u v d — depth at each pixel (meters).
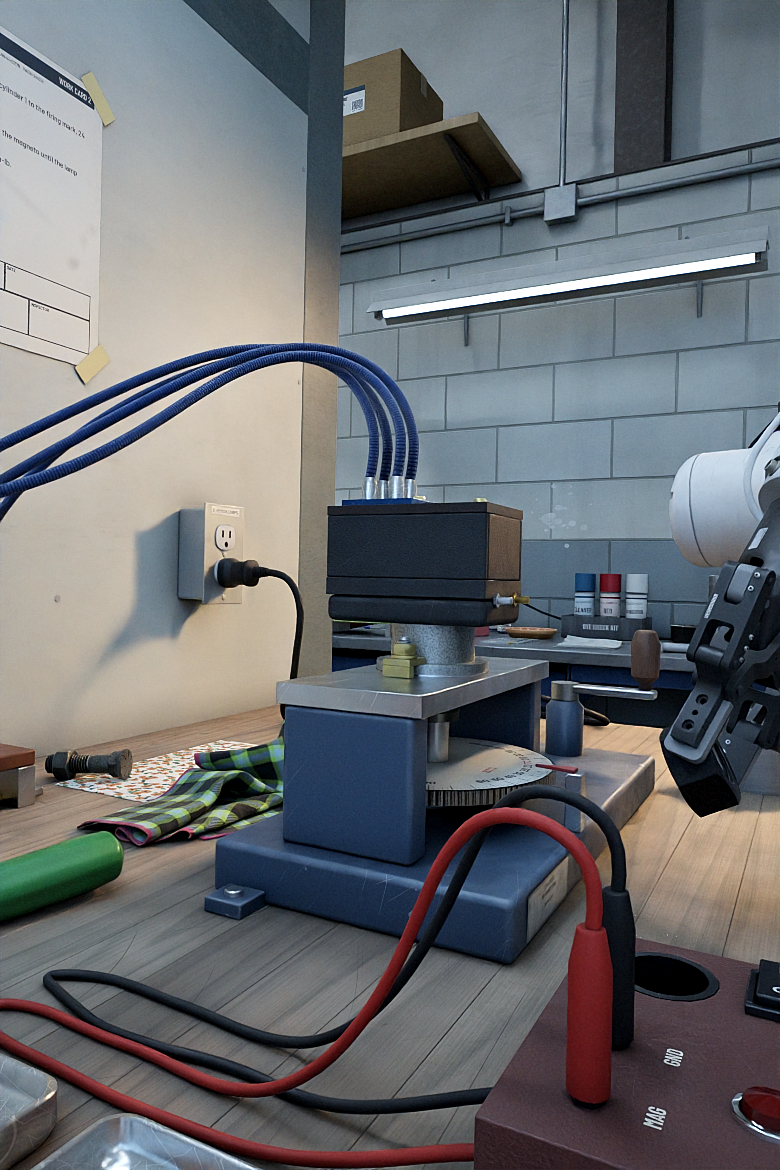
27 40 0.749
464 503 0.484
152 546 0.901
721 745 0.483
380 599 0.510
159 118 0.899
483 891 0.384
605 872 0.497
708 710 0.431
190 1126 0.256
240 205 1.026
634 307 2.696
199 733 0.904
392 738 0.418
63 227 0.786
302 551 1.163
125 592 0.867
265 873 0.436
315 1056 0.300
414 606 0.498
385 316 2.791
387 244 3.136
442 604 0.490
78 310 0.804
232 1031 0.313
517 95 3.052
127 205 0.860
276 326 1.098
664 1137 0.187
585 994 0.196
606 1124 0.191
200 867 0.491
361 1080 0.287
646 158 2.683
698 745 0.431
